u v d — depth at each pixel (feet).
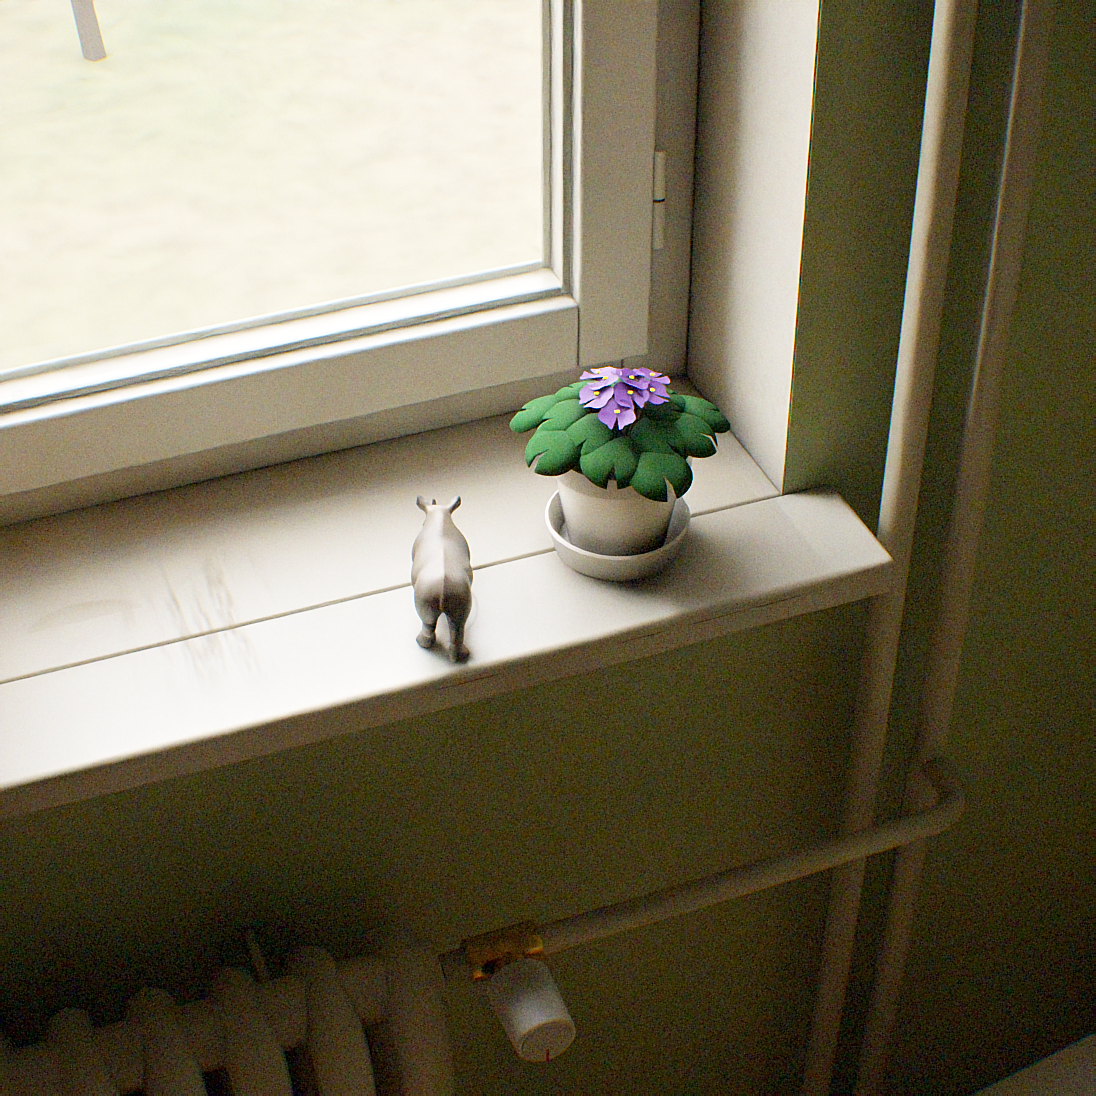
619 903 4.889
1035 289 4.683
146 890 4.768
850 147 4.245
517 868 5.205
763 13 4.258
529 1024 4.549
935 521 5.018
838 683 5.242
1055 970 6.522
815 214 4.317
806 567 4.544
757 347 4.711
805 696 5.223
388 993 4.636
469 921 5.261
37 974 4.802
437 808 4.964
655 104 4.566
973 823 5.840
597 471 4.284
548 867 5.247
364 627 4.389
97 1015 4.963
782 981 5.953
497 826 5.082
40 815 4.508
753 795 5.382
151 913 4.819
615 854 5.315
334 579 4.521
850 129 4.217
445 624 4.395
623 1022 5.779
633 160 4.631
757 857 5.548
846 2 4.025
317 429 4.847
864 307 4.521
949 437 4.863
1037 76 4.067
